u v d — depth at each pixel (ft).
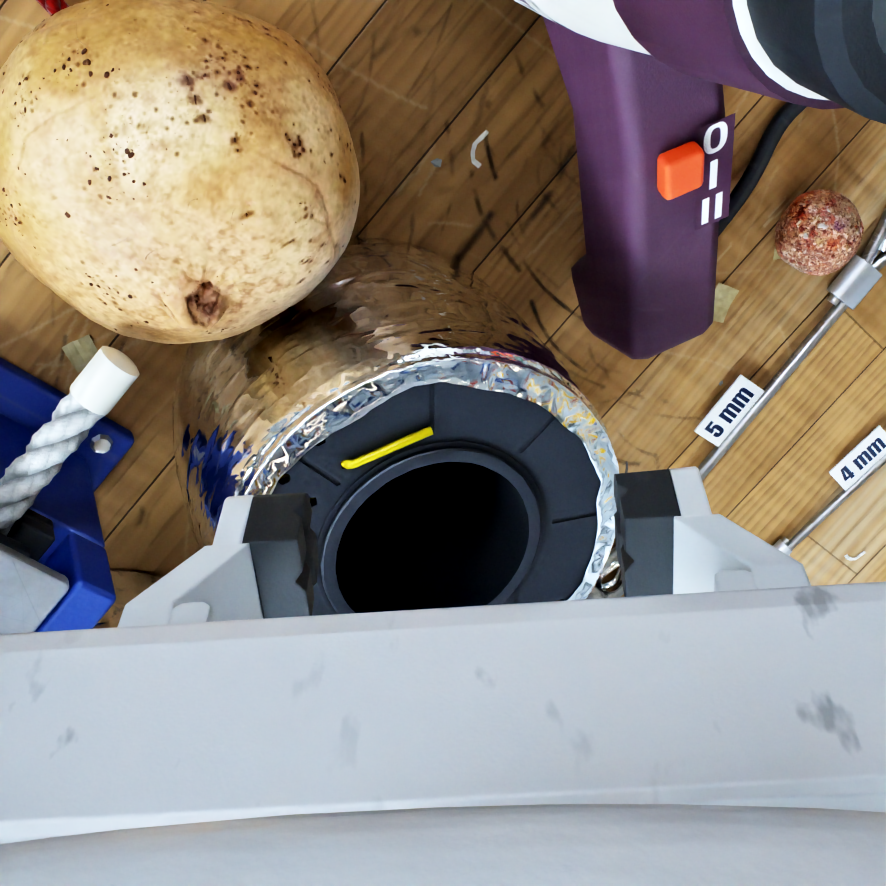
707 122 1.243
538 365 1.293
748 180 1.602
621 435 1.770
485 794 0.515
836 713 0.537
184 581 0.694
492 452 1.307
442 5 1.405
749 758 0.520
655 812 0.210
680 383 1.761
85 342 1.452
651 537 0.723
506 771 0.525
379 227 1.505
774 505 1.929
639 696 0.554
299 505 0.755
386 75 1.421
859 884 0.194
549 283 1.617
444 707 0.558
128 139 1.080
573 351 1.678
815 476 1.928
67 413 1.213
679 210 1.326
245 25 1.121
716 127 1.245
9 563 1.208
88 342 1.453
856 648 0.568
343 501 1.276
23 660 0.606
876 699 0.542
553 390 1.297
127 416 1.516
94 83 1.079
